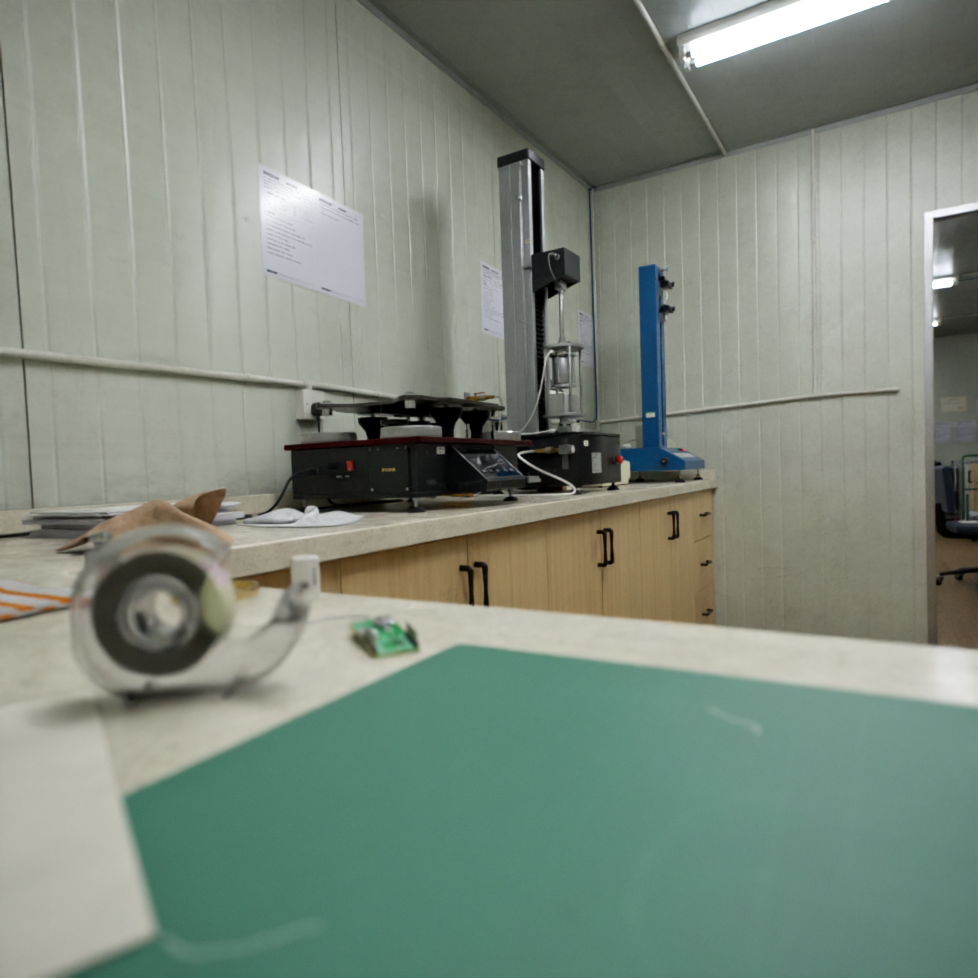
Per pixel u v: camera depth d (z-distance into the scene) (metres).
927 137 3.127
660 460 3.249
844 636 3.399
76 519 1.187
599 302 3.966
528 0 2.296
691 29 2.506
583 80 2.805
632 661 0.329
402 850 0.167
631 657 0.336
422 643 0.377
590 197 3.924
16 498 1.332
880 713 0.245
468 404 1.824
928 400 3.169
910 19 2.534
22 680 0.337
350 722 0.254
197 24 1.698
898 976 0.123
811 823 0.173
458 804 0.189
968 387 9.263
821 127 3.338
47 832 0.182
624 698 0.269
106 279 1.489
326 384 2.037
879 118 3.218
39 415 1.369
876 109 3.201
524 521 1.715
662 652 0.343
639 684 0.285
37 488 1.364
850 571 3.370
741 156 3.533
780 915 0.139
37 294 1.370
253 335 1.829
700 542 3.432
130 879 0.158
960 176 3.072
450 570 1.469
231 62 1.783
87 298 1.454
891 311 3.228
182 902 0.150
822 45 2.661
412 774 0.208
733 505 3.638
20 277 1.344
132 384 1.536
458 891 0.150
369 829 0.177
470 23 2.400
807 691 0.270
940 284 6.284
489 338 2.918
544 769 0.208
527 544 1.785
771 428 3.522
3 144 1.324
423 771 0.210
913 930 0.134
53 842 0.176
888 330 3.238
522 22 2.410
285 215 1.931
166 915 0.146
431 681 0.299
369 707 0.269
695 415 3.716
